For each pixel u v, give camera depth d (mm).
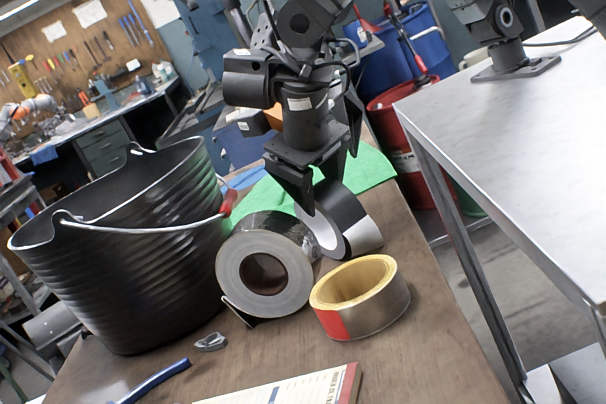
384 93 3524
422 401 611
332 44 2694
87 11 7168
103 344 1025
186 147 1123
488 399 575
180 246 928
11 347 2828
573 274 640
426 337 699
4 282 4861
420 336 705
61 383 1025
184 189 928
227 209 976
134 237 889
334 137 896
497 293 2457
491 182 914
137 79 6404
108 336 974
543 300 2294
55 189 7496
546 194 811
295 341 815
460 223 1620
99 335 989
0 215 4330
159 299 932
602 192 754
